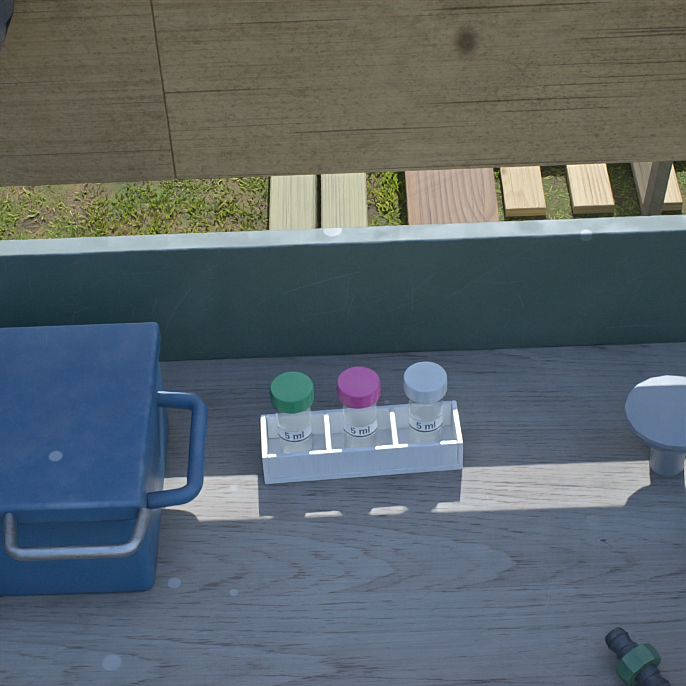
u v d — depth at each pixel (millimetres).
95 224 2826
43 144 1173
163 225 2822
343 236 1240
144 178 1197
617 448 1235
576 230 1236
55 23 1102
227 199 2864
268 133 1170
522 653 1104
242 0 1092
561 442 1241
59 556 1050
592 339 1310
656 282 1268
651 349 1311
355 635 1119
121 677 1101
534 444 1241
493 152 1186
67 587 1144
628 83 1145
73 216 2847
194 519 1199
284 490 1216
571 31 1114
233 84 1140
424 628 1121
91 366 1164
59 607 1145
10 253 1239
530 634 1115
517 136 1176
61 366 1165
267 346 1309
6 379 1158
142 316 1283
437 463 1218
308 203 2662
